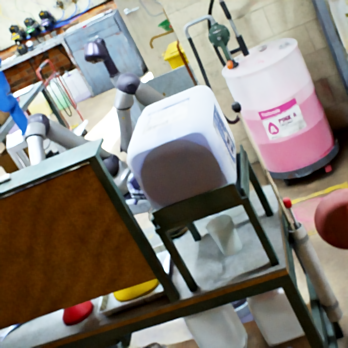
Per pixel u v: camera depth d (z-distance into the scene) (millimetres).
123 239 1954
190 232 2289
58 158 1939
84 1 8124
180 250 2302
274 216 2217
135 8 6223
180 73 5140
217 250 2191
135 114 2764
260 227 1908
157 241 2437
